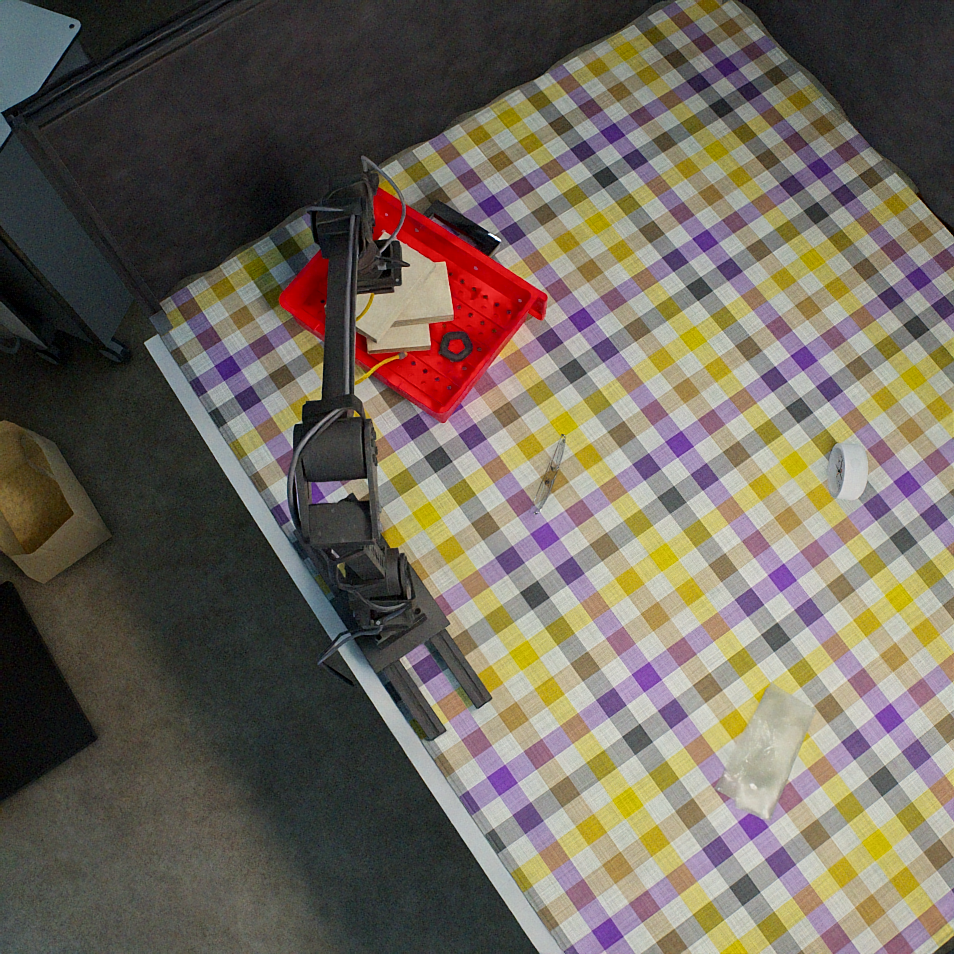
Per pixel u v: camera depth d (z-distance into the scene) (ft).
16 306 8.442
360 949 7.578
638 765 5.106
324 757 7.989
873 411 5.625
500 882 4.964
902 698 5.179
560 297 5.840
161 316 5.743
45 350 8.798
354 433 3.506
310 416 3.562
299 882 7.721
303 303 5.752
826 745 5.119
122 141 4.632
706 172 6.067
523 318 5.691
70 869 7.755
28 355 8.998
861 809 5.026
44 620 8.317
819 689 5.200
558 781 5.090
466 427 5.624
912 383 5.670
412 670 5.256
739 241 5.933
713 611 5.322
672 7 6.424
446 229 5.973
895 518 5.450
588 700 5.202
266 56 4.742
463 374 5.600
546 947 4.874
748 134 6.143
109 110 4.414
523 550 5.427
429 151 6.128
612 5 6.108
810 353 5.727
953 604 5.313
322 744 8.018
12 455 8.479
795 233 5.945
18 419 8.825
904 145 5.899
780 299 5.824
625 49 6.331
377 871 7.740
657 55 6.316
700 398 5.657
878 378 5.681
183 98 4.648
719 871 4.954
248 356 5.761
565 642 5.287
